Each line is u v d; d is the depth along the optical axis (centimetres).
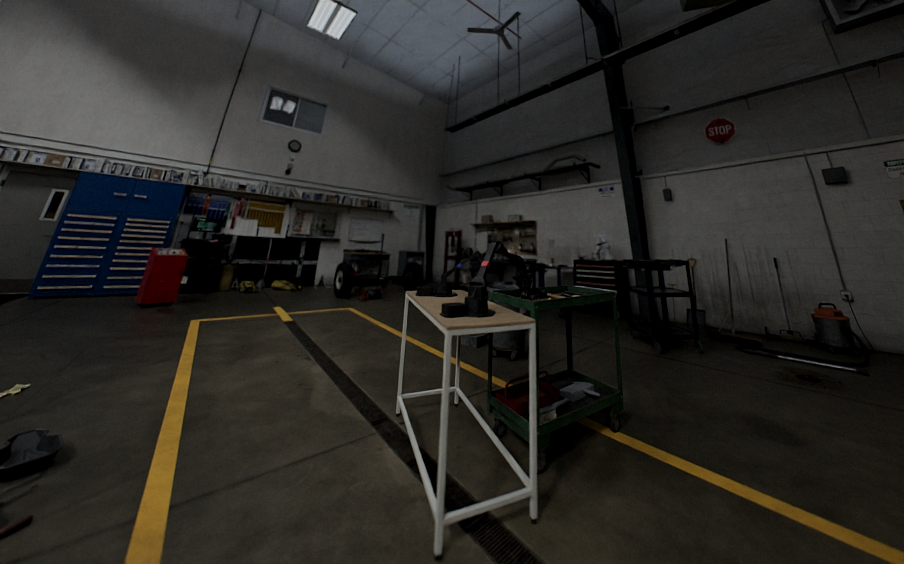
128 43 616.6
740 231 445.4
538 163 803.0
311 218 814.5
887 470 142.0
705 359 309.2
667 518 120.5
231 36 757.8
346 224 868.4
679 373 274.4
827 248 371.3
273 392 218.8
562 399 175.2
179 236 616.0
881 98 370.5
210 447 154.1
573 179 713.3
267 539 106.5
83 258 476.9
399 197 1003.5
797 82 430.8
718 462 153.9
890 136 350.3
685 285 483.1
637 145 613.4
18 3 517.2
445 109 1213.4
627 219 542.7
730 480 140.7
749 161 456.5
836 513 119.1
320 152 858.4
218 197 674.4
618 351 196.9
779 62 464.7
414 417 197.3
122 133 585.1
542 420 162.2
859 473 141.1
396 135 1045.4
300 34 884.7
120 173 559.0
